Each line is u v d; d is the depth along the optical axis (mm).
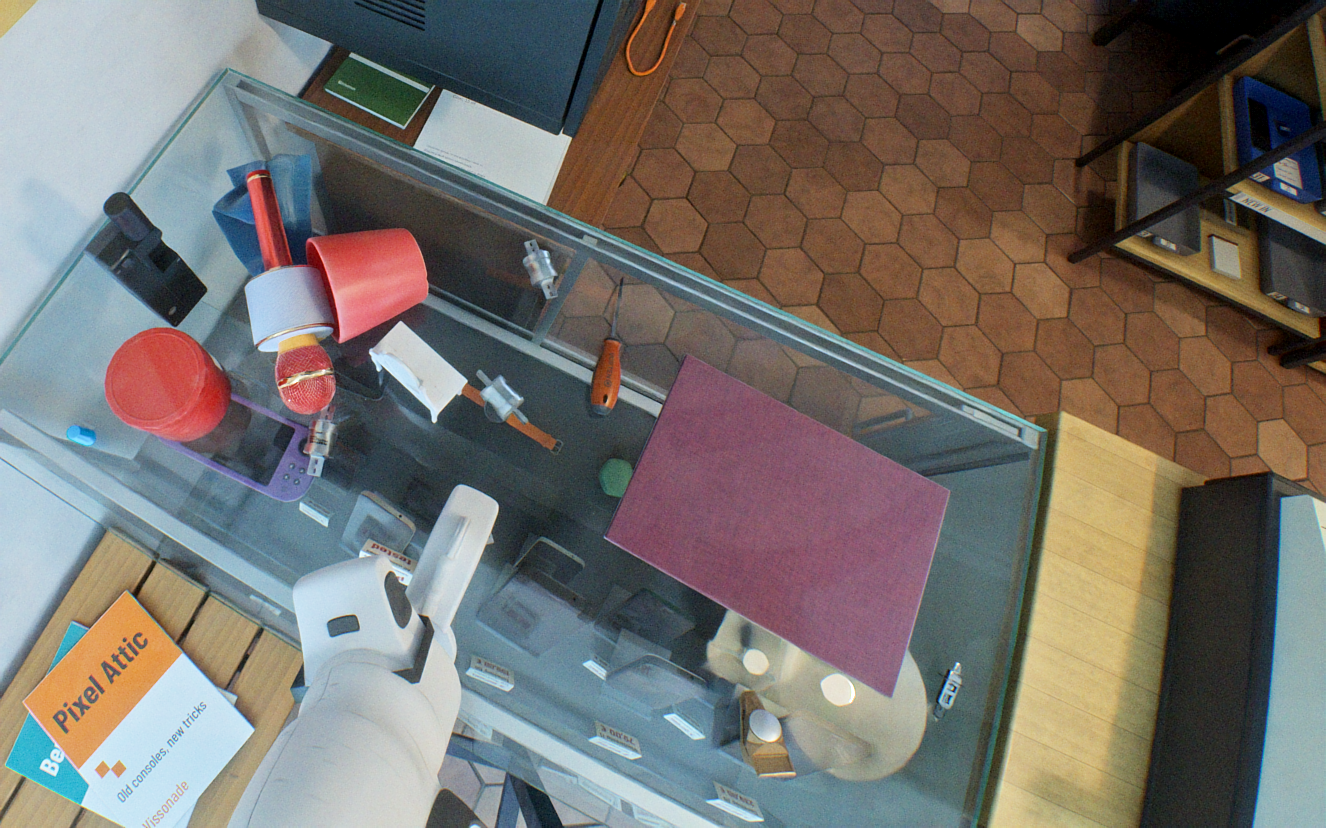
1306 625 466
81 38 643
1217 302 1702
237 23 871
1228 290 1560
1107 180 1870
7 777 925
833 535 620
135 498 653
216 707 962
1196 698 518
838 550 614
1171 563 604
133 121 767
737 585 603
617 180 1029
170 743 941
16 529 888
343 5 798
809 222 1813
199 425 637
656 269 771
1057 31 2110
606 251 763
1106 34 2034
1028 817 520
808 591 600
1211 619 539
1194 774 486
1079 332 1673
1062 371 1629
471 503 494
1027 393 1607
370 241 662
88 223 770
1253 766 447
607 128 1069
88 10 635
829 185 1862
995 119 1958
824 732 606
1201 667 527
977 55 2063
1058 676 567
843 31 2099
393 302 660
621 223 1814
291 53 1035
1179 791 491
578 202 1013
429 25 755
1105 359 1640
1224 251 1592
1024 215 1820
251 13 890
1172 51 2083
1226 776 461
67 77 648
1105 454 651
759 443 657
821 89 2002
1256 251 1606
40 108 633
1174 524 619
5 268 678
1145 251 1608
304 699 391
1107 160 1897
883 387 714
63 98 655
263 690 980
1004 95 1996
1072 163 1893
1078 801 523
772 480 642
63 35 621
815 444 656
